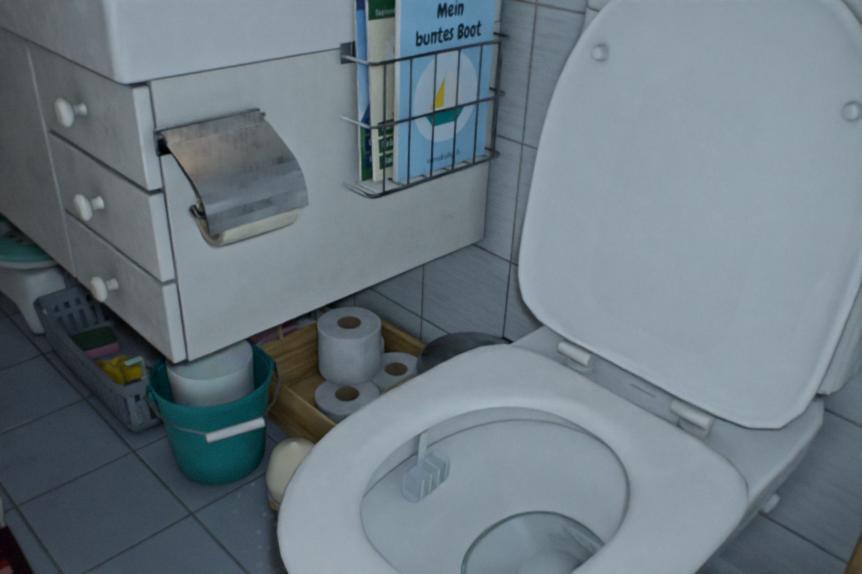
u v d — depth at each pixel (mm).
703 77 779
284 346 1517
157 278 932
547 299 978
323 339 1386
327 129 991
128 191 895
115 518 1258
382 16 961
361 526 724
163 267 904
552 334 1048
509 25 1132
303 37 909
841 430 967
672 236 840
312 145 984
